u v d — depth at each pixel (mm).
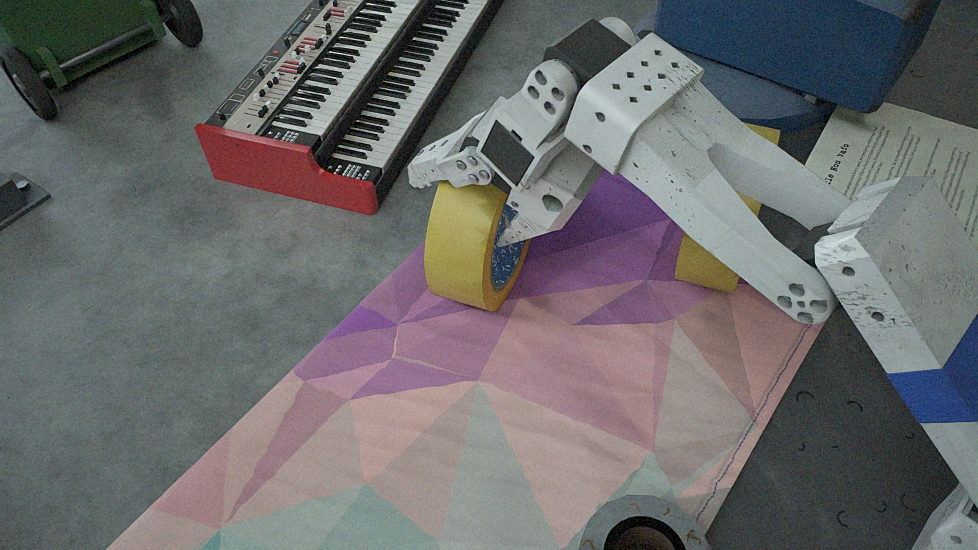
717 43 635
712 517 439
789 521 437
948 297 290
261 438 479
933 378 286
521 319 531
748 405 483
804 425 474
